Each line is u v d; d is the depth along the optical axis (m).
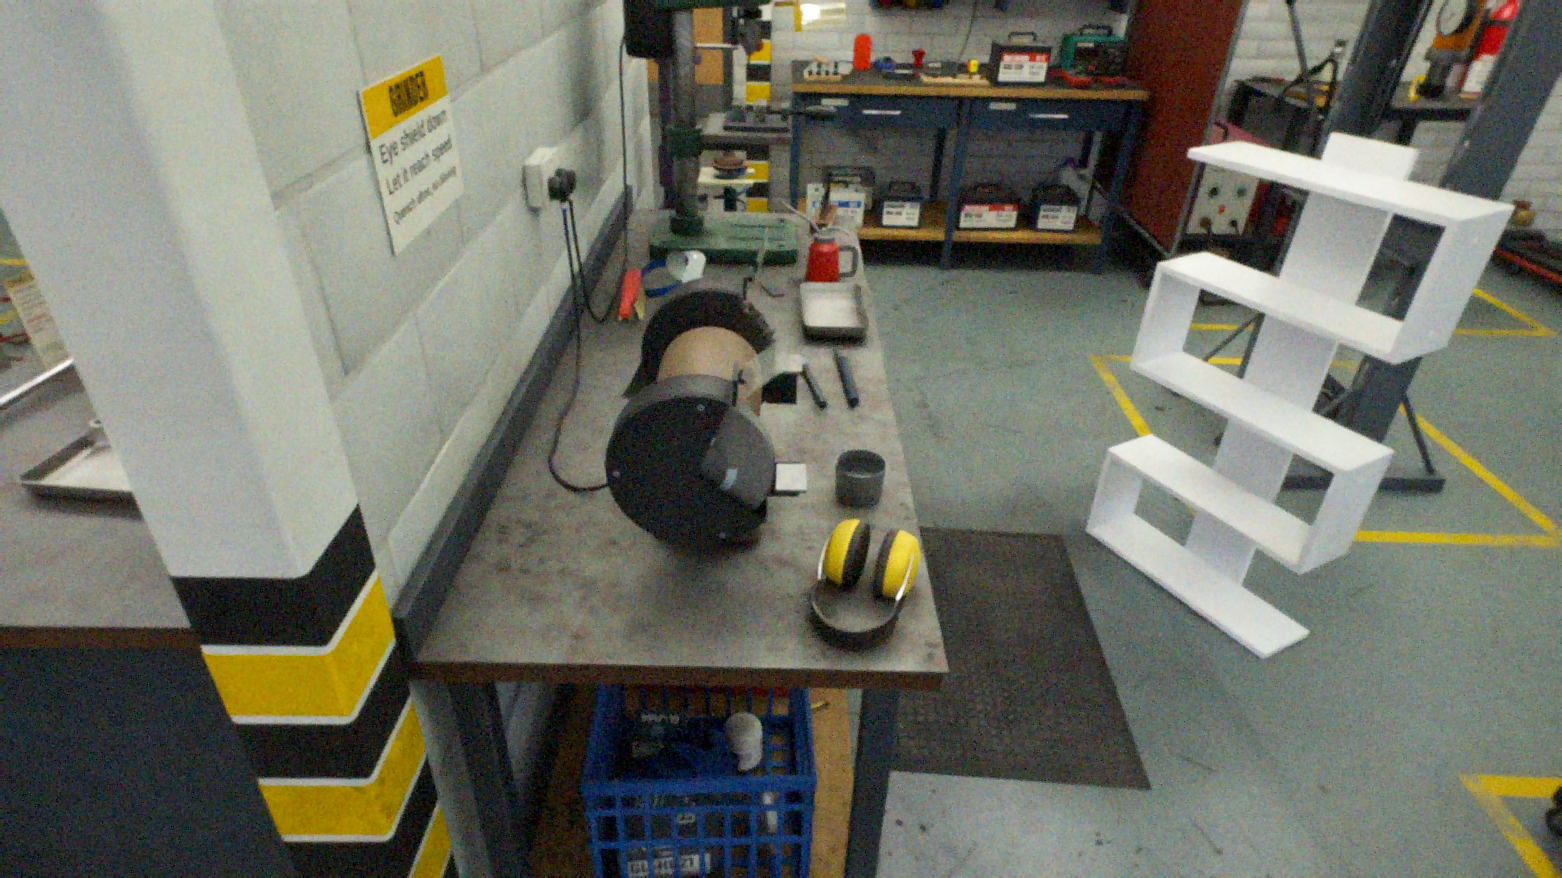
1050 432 3.232
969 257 4.782
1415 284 2.596
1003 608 2.408
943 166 4.949
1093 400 3.448
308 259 0.856
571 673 1.090
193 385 0.724
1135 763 1.997
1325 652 2.322
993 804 1.903
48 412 1.442
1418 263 2.535
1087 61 4.374
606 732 1.596
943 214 4.794
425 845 1.150
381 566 1.024
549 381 1.671
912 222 4.546
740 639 1.116
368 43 0.967
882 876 1.758
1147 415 3.358
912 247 4.896
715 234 2.307
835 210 2.535
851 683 1.097
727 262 2.248
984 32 4.591
